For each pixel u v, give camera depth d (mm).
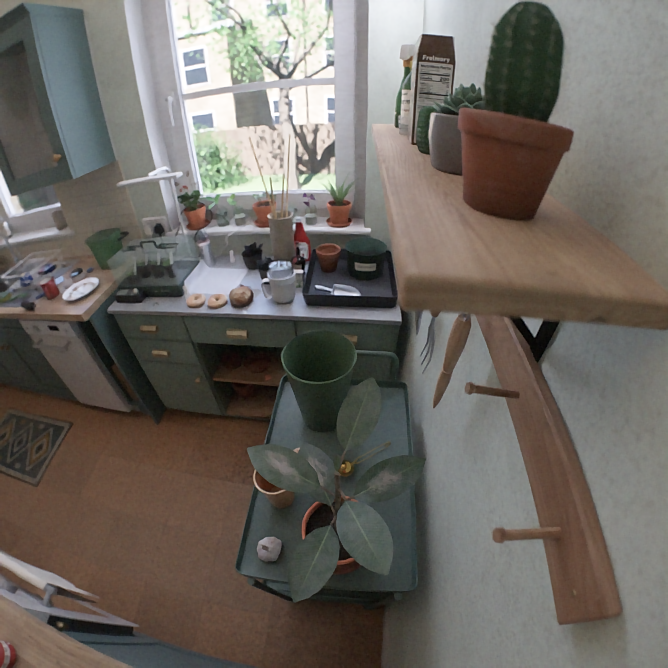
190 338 1361
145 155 1255
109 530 1288
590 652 143
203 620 1028
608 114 178
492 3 330
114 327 1395
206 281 1403
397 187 269
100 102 1054
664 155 133
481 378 493
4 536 1146
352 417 421
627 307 142
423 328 995
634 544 145
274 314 1200
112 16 813
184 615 1035
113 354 1396
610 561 162
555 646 183
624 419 182
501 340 389
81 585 1057
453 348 489
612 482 183
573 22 183
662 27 98
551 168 181
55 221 1519
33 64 696
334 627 1029
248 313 1210
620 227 189
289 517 708
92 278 1371
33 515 1274
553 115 257
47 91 776
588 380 231
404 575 595
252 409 1780
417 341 1087
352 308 1217
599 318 150
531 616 234
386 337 1235
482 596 353
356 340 1232
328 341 840
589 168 217
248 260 1419
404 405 954
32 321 1282
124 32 868
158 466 1590
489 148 185
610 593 143
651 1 96
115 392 1611
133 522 1337
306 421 875
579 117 216
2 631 337
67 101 881
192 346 1388
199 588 1132
